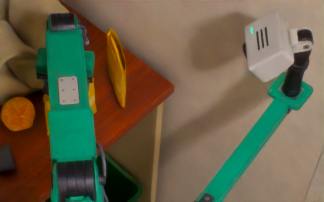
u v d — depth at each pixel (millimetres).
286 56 1284
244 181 2001
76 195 1320
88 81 1665
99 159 2378
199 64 1835
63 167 1325
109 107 1871
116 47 1816
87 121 1377
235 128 1888
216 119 1922
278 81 1435
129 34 1971
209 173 2100
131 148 2232
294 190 1868
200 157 2084
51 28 1531
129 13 1915
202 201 1286
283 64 1298
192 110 1974
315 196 1817
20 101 1782
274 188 1923
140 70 1938
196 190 2207
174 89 1975
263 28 1328
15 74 1866
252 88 1748
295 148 1767
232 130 1902
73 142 1358
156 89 1908
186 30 1792
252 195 2014
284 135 1767
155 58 1952
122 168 2330
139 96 1893
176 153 2162
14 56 1800
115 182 2385
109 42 1868
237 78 1764
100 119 1850
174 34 1835
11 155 1724
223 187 1305
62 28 1532
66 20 1535
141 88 1907
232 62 1743
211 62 1798
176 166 2205
